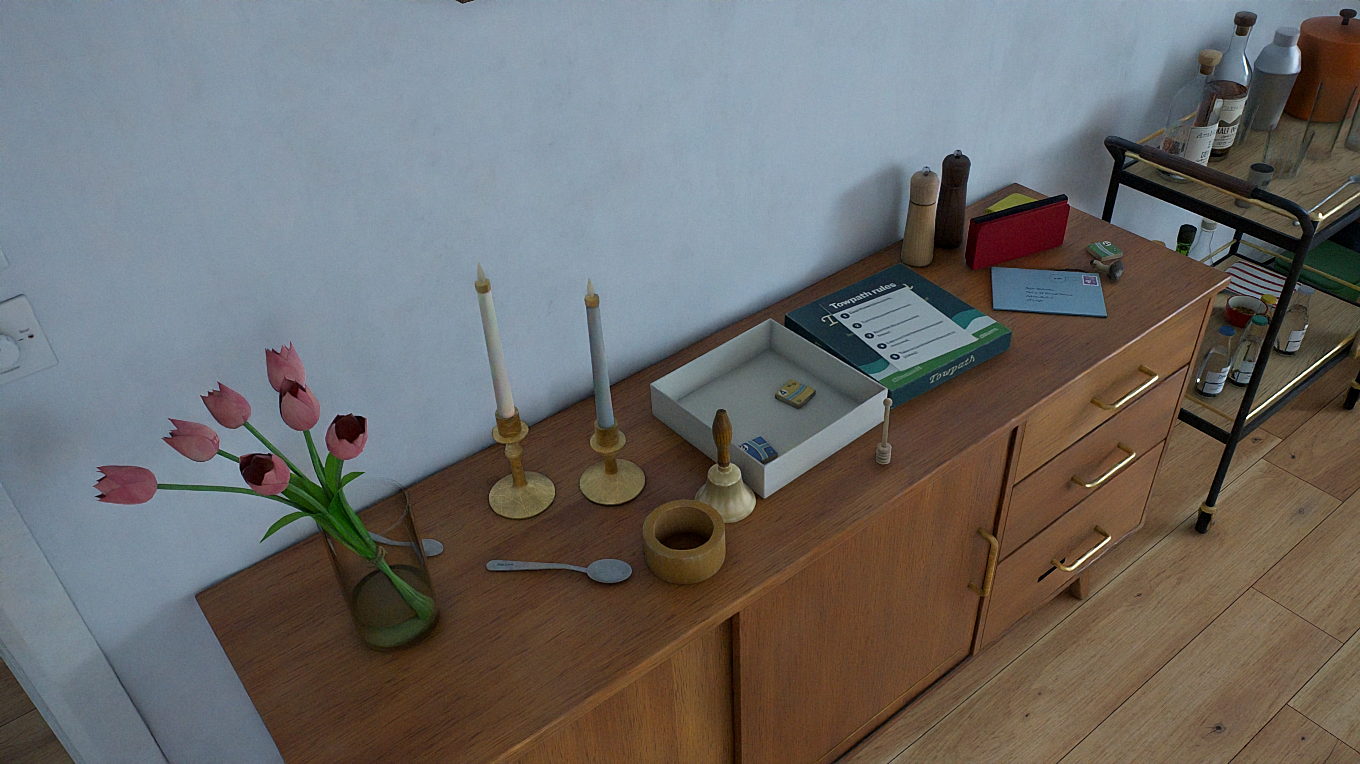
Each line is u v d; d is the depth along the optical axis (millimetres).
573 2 1314
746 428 1567
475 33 1252
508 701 1221
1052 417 1671
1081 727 2062
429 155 1291
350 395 1384
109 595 1304
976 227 1822
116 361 1172
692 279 1681
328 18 1139
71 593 1271
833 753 1779
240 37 1093
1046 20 1938
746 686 1478
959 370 1641
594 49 1365
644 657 1260
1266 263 3001
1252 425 2277
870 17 1651
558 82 1355
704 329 1756
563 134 1398
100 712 1355
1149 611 2270
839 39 1631
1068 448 1775
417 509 1471
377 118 1227
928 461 1499
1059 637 2228
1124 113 2267
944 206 1884
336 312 1314
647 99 1457
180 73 1074
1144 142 2215
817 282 1864
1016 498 1734
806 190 1749
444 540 1423
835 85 1674
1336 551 2374
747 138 1610
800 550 1380
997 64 1909
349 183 1243
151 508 1284
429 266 1366
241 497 1355
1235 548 2395
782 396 1603
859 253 1920
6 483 1161
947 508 1606
